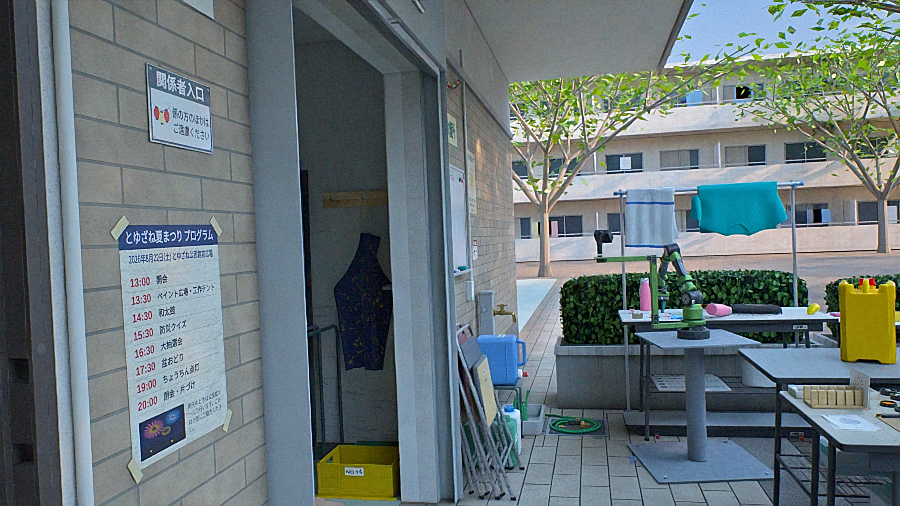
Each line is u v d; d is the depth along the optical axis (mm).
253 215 1537
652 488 3268
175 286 1236
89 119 1039
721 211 4352
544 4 4596
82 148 1022
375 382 3927
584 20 4976
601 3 4623
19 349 926
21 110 919
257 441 1517
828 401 2059
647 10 4810
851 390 2054
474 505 3146
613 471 3518
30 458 953
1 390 920
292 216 1524
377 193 3873
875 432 1806
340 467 3333
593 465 3620
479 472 3587
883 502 2008
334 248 3956
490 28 5074
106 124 1076
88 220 1029
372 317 3756
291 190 1522
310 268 3872
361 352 3899
